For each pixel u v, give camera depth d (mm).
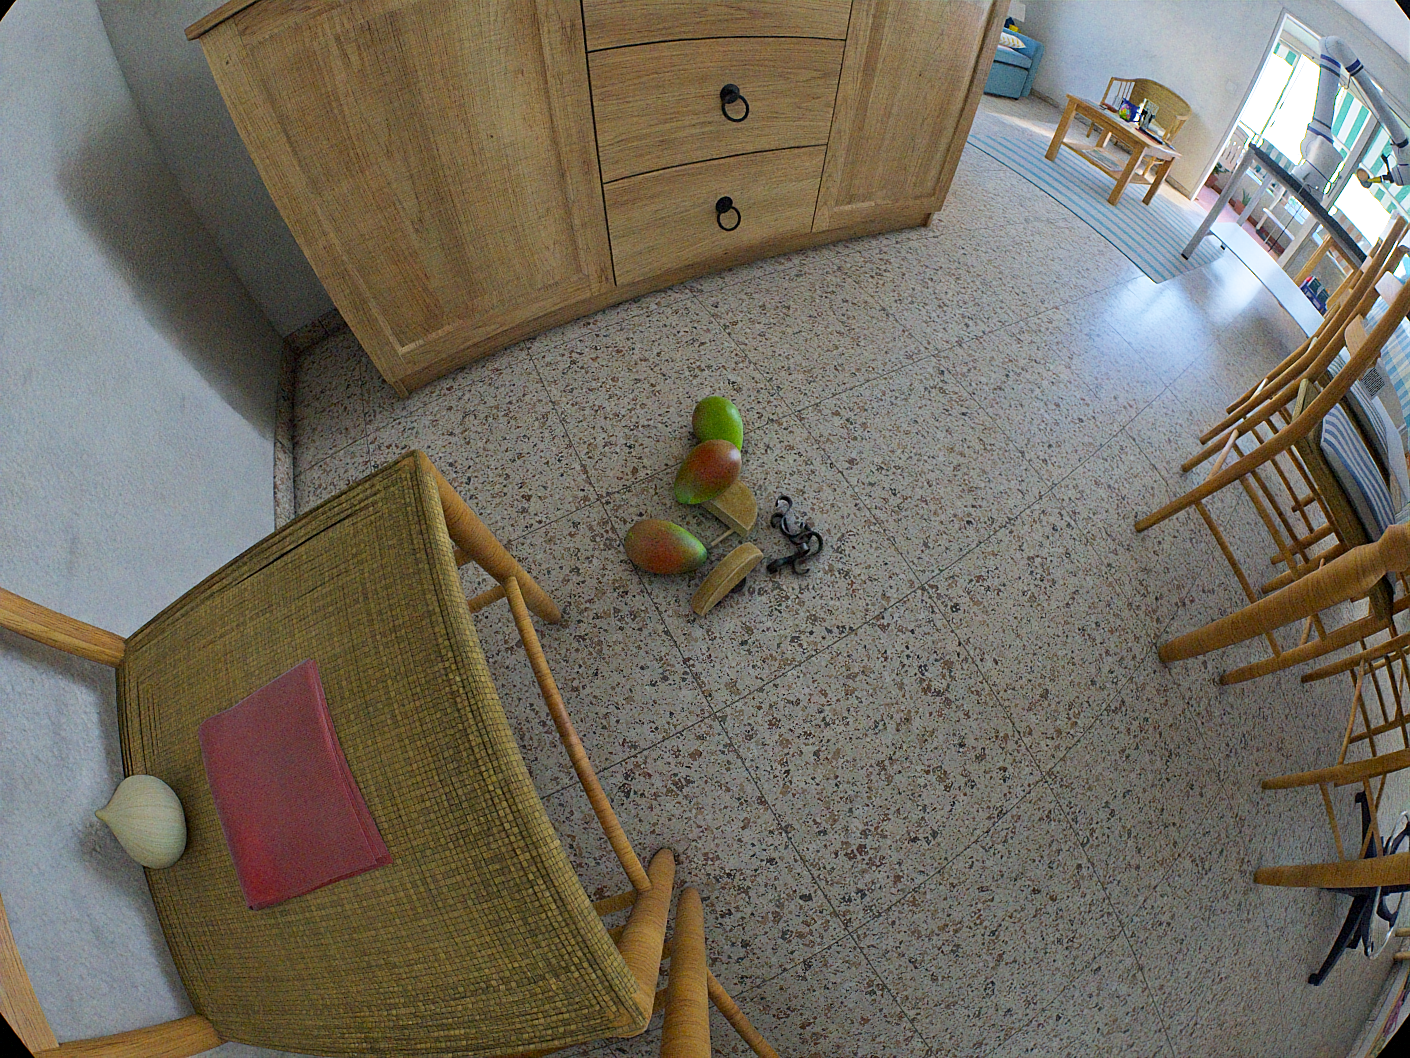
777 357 980
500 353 980
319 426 896
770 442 882
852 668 703
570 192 733
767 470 855
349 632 268
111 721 222
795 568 756
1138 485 871
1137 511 840
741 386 941
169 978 114
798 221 1040
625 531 798
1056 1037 376
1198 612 730
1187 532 819
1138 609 738
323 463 851
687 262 1005
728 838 590
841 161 923
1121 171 1653
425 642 270
